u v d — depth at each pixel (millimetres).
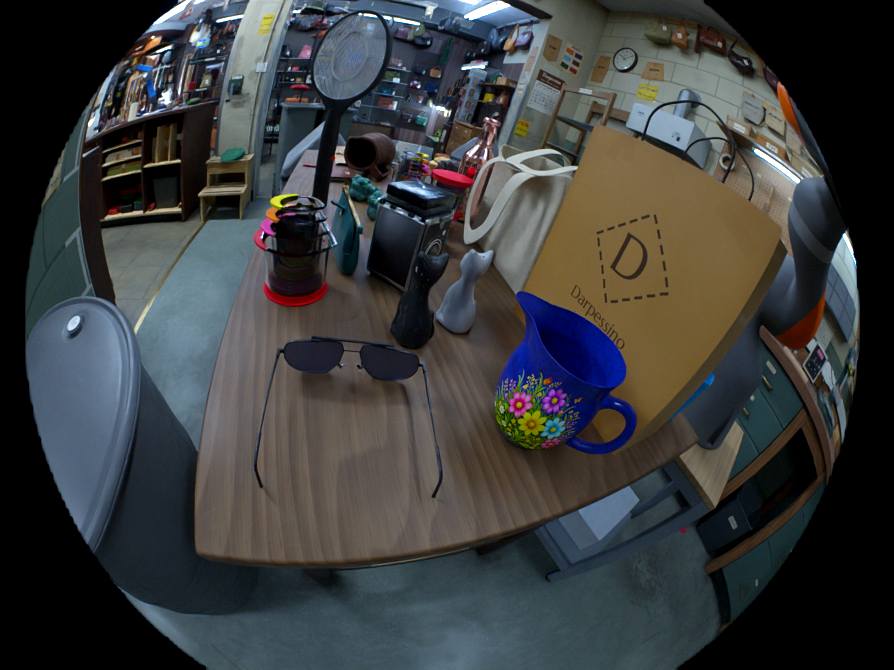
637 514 859
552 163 612
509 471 281
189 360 1043
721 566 679
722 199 193
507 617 660
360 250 522
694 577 739
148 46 1441
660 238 268
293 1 1238
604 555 601
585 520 747
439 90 4791
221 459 206
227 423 233
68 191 298
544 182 456
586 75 2205
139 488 198
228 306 1344
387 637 551
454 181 589
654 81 1559
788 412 629
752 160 1000
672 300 261
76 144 221
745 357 426
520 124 2497
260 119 1882
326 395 293
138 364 258
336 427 270
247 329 322
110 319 275
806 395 532
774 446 665
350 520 208
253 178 2196
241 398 257
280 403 269
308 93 4187
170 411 374
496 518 239
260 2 1097
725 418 470
